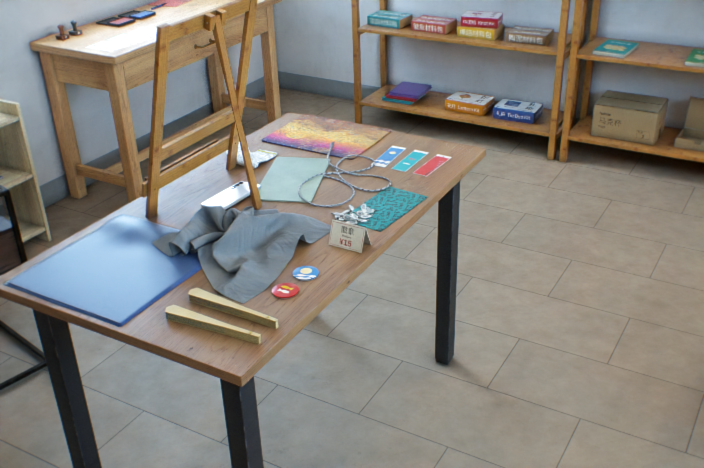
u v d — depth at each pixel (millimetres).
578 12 3780
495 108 4283
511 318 2968
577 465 2333
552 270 3246
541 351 2794
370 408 2566
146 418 2557
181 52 3768
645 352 2774
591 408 2538
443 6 4469
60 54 3517
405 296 3113
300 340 2888
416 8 4555
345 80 4996
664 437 2421
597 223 3572
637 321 2930
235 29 4070
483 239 3478
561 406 2550
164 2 4152
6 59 3512
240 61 2149
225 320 1691
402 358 2782
